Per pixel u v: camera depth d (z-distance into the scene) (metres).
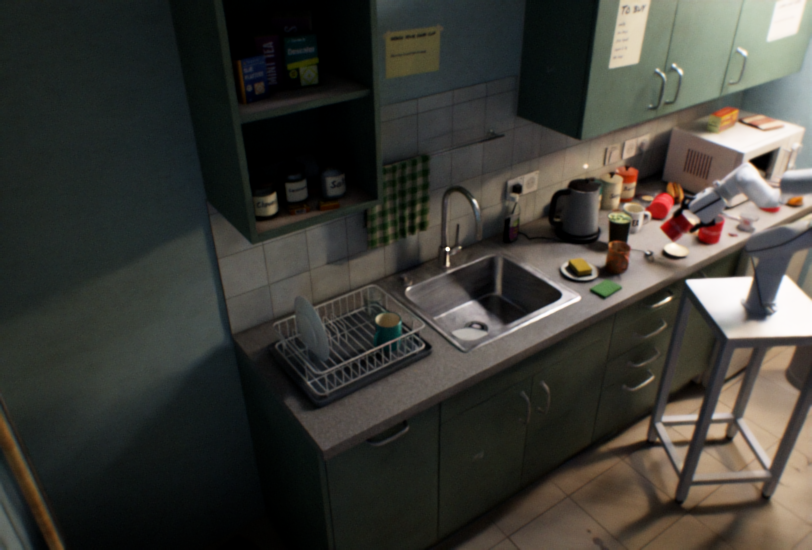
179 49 1.683
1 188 1.614
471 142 2.436
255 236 1.698
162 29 1.667
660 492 2.762
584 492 2.766
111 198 1.777
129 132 1.730
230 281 2.097
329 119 1.966
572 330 2.234
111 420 2.077
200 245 1.991
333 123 1.953
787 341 2.279
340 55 1.794
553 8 2.194
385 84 2.120
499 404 2.248
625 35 2.177
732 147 2.802
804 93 3.145
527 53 2.354
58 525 1.725
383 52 2.065
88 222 1.770
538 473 2.637
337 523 2.013
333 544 2.048
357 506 2.034
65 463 2.050
